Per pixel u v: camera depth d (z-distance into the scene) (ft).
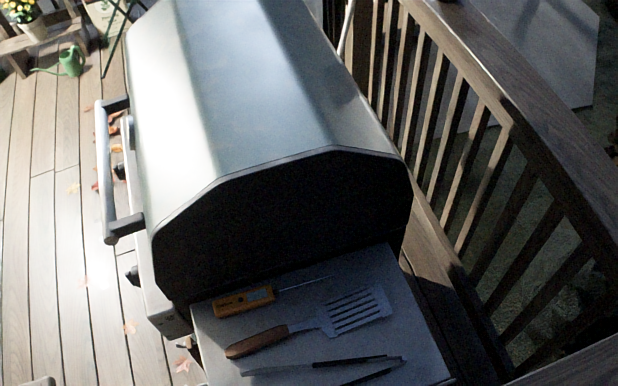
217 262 2.298
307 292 2.551
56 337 5.490
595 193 2.545
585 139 2.743
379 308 2.446
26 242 6.146
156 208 1.958
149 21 2.522
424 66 4.557
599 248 2.742
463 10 3.385
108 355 5.388
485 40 3.196
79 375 5.272
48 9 14.479
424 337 2.432
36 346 5.434
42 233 6.208
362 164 2.019
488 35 3.229
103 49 8.184
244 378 2.341
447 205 5.114
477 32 3.243
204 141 1.922
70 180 6.641
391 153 2.079
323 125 1.945
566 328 3.583
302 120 1.952
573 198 2.641
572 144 2.719
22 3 6.748
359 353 2.397
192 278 2.341
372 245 2.683
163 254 2.069
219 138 1.913
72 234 6.185
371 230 2.569
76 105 7.440
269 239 2.289
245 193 1.913
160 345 5.447
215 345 2.419
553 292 3.632
